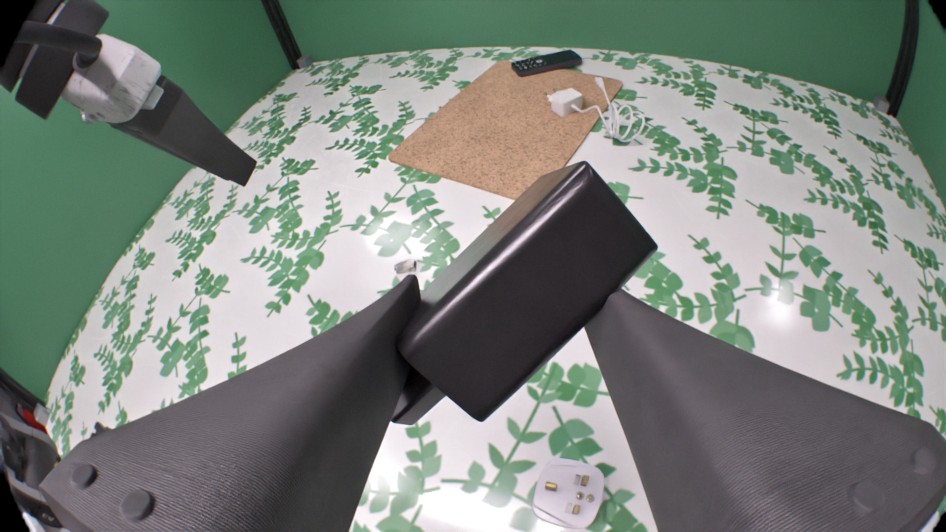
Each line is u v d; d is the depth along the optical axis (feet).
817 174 1.406
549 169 1.630
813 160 1.460
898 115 1.541
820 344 0.992
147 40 1.726
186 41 2.014
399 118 2.113
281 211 1.806
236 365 1.314
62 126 1.339
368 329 0.237
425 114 2.089
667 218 1.395
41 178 1.276
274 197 1.891
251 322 1.424
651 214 1.419
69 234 1.539
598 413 1.035
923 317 0.907
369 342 0.228
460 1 2.300
